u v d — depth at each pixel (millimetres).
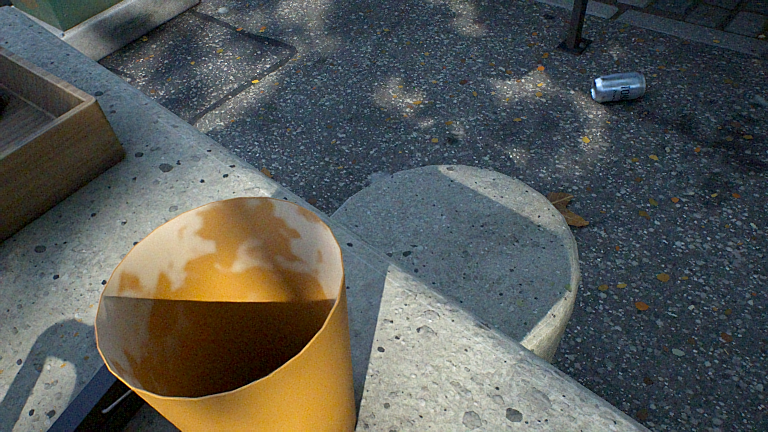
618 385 1047
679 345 1083
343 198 1444
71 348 306
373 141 1573
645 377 1049
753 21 1727
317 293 241
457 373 270
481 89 1667
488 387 264
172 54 2006
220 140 1657
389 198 786
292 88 1784
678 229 1258
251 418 183
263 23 2072
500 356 273
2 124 445
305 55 1899
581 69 1671
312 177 1508
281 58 1905
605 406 255
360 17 2018
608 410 253
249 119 1706
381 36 1920
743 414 987
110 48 2043
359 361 281
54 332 314
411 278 313
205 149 404
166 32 2114
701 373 1043
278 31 2022
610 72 1647
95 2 1978
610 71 1650
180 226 221
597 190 1360
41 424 279
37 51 525
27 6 2019
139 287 215
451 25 1912
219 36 2049
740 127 1440
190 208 365
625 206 1318
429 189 788
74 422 251
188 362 241
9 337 316
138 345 212
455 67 1754
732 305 1124
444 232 735
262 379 170
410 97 1682
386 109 1659
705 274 1176
